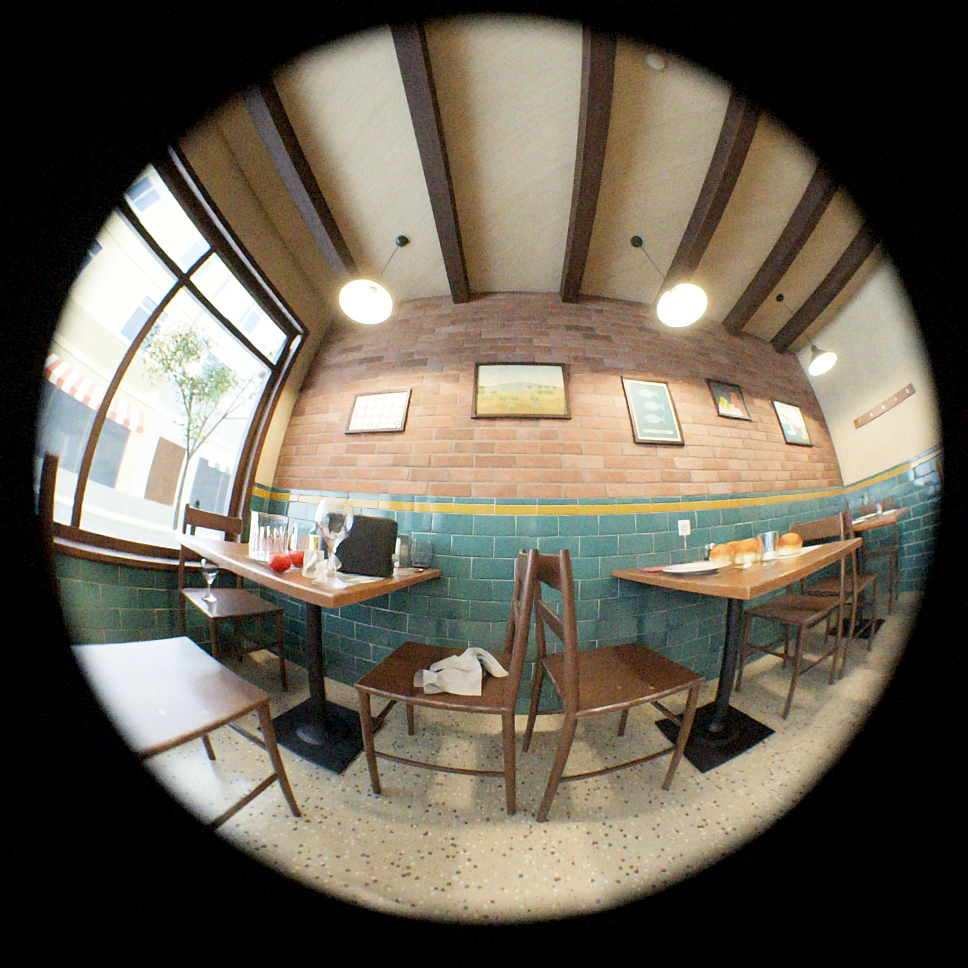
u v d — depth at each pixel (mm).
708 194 578
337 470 1339
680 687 395
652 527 1108
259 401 1274
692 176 554
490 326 1583
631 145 525
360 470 1326
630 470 1212
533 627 1020
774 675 529
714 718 444
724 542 1028
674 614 956
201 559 802
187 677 181
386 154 662
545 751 600
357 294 1043
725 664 524
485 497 1231
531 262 1441
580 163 664
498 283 1637
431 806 319
